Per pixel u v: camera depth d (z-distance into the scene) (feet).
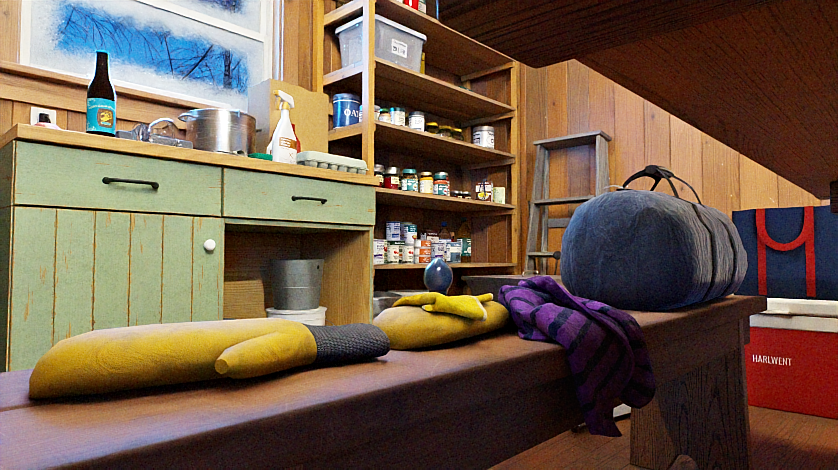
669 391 4.480
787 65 1.539
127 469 0.909
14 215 4.352
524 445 1.929
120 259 4.916
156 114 6.795
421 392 1.441
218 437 1.028
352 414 1.267
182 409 1.165
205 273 5.493
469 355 1.812
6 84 5.685
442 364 1.659
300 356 1.492
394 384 1.396
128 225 4.973
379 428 1.328
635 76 1.634
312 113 7.636
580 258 3.550
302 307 7.031
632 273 3.325
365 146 7.671
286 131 6.352
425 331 1.892
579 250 3.557
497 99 11.063
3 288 4.496
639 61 1.509
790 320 6.275
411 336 1.898
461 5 0.708
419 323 1.915
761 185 7.813
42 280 4.477
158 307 5.148
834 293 6.203
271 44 8.305
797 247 6.454
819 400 6.096
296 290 6.990
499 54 10.154
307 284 7.047
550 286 2.401
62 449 0.921
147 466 0.933
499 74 11.047
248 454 1.071
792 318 6.263
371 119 7.696
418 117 8.861
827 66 1.547
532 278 2.576
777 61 1.508
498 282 6.512
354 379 1.453
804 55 1.463
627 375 2.145
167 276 5.217
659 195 3.442
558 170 10.061
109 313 4.838
